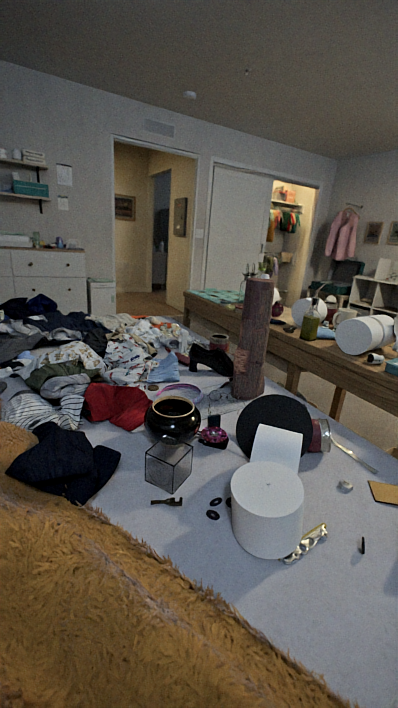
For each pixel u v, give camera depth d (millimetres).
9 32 2339
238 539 562
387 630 455
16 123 2941
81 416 906
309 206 5302
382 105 2985
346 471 774
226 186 4210
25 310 1531
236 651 389
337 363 1118
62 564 421
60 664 360
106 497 639
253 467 610
